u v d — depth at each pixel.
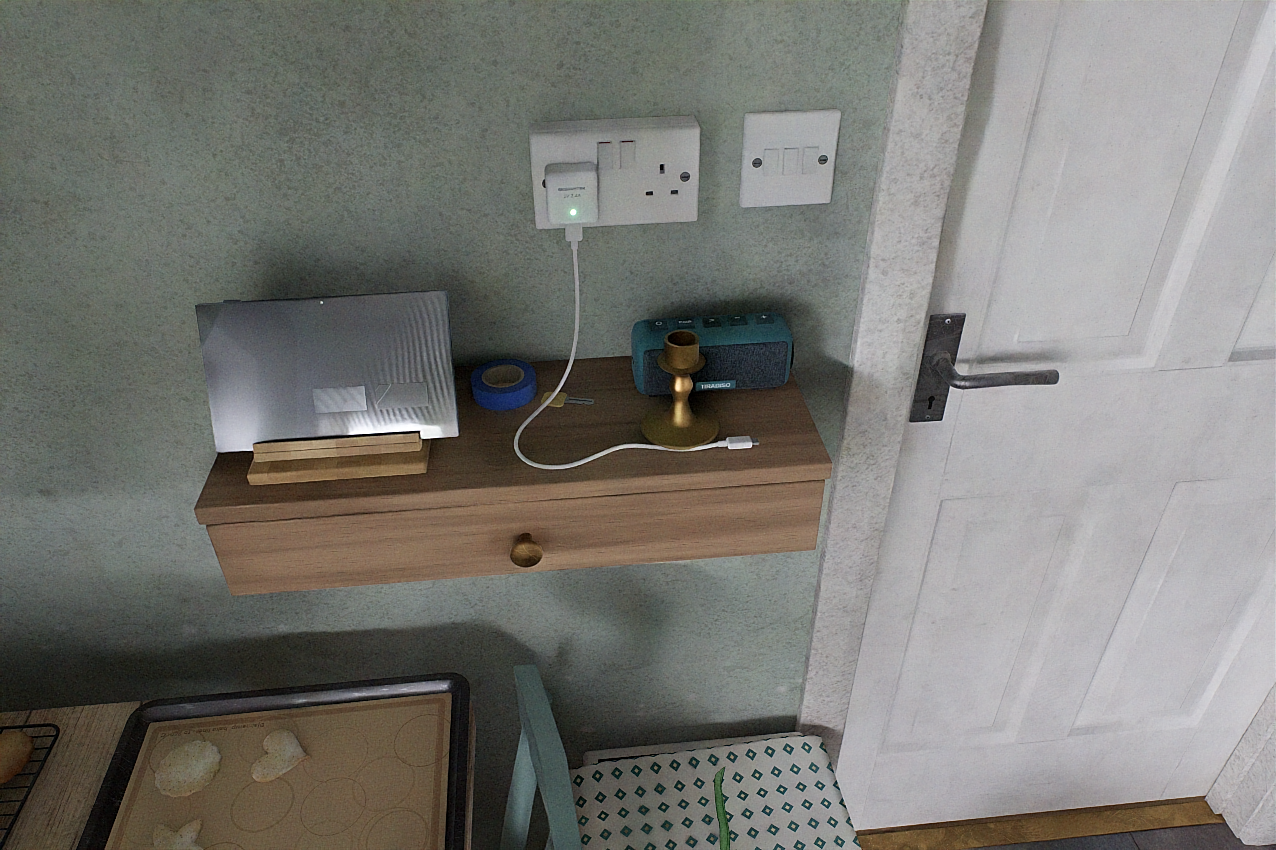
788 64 0.795
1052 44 0.895
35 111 0.759
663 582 1.146
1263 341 1.134
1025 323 1.074
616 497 0.799
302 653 1.158
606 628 1.185
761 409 0.866
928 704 1.483
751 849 1.148
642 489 0.795
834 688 1.274
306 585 0.823
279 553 0.798
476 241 0.861
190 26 0.733
